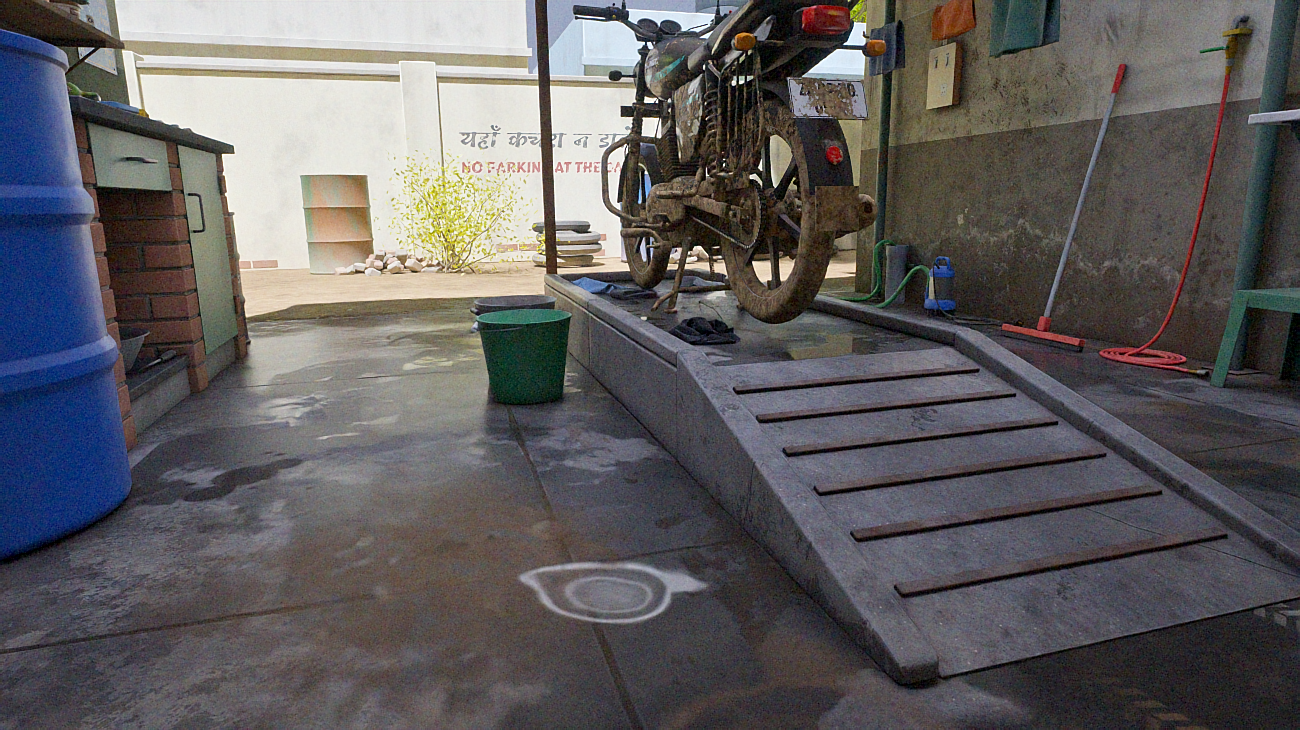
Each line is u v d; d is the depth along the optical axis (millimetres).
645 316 2438
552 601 1109
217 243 2725
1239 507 1233
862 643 975
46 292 1284
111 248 2266
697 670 940
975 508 1238
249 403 2272
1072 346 2847
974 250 3735
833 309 2399
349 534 1348
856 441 1398
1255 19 2415
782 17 1759
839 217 1703
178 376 2302
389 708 879
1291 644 973
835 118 1700
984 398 1600
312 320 3941
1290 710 851
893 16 4127
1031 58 3304
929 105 3910
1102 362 2649
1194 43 2609
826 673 930
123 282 2293
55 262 1302
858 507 1223
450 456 1761
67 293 1329
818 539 1096
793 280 1849
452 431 1957
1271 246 2417
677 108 2326
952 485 1297
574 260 7165
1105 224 3003
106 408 1431
